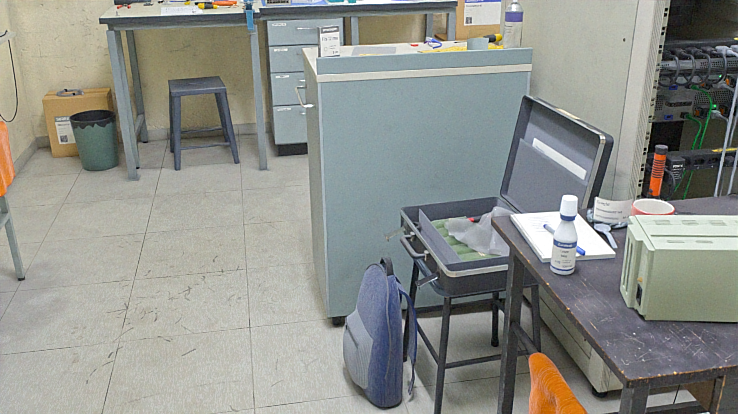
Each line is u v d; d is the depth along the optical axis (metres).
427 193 2.368
